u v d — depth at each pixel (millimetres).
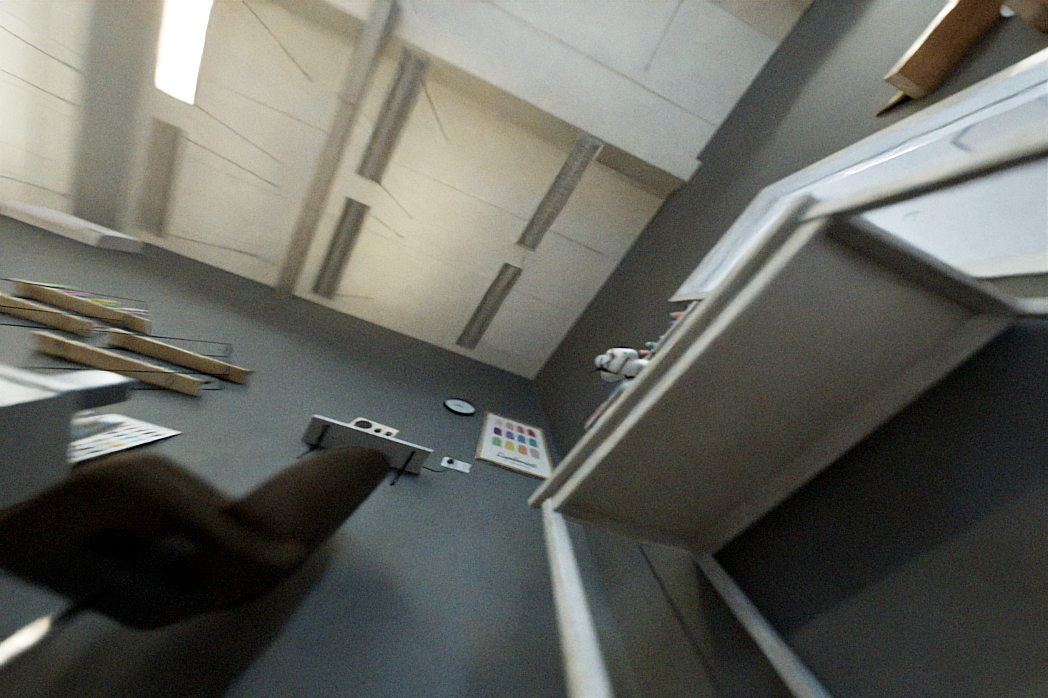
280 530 446
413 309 3988
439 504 1150
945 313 573
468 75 2818
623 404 642
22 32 2624
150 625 473
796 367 613
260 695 524
